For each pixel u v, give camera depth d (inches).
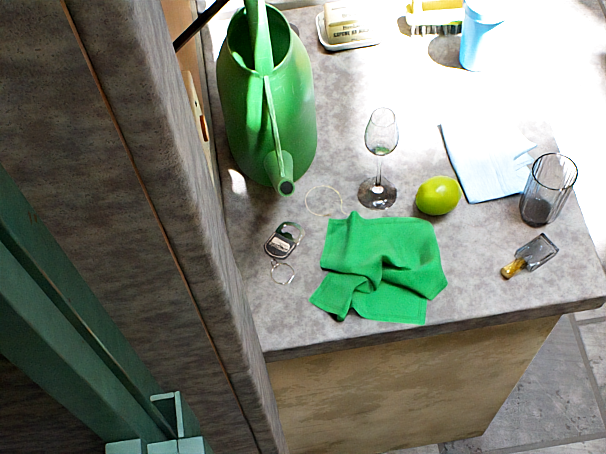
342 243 42.30
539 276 41.23
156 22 16.03
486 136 44.30
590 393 71.36
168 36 18.09
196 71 41.22
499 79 46.77
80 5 12.43
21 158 15.73
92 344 21.33
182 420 26.57
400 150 45.04
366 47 48.36
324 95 46.99
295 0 50.51
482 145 43.93
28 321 16.27
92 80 14.02
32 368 18.51
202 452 25.64
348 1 47.25
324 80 47.46
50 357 18.08
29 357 17.89
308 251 42.62
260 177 43.71
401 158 44.80
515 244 42.10
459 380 53.01
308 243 42.83
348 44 47.61
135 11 13.08
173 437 30.94
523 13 90.50
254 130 39.82
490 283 41.22
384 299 41.12
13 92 13.98
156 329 24.51
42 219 17.86
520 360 50.99
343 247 41.92
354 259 41.06
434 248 40.77
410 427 62.95
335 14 46.87
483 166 43.50
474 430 67.46
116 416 22.82
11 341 16.94
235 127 40.93
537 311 41.19
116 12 12.68
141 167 16.69
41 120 14.78
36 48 13.12
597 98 84.98
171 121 15.79
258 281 42.03
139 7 13.69
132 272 20.84
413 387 52.84
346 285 40.46
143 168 16.71
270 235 43.17
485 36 43.93
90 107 14.67
